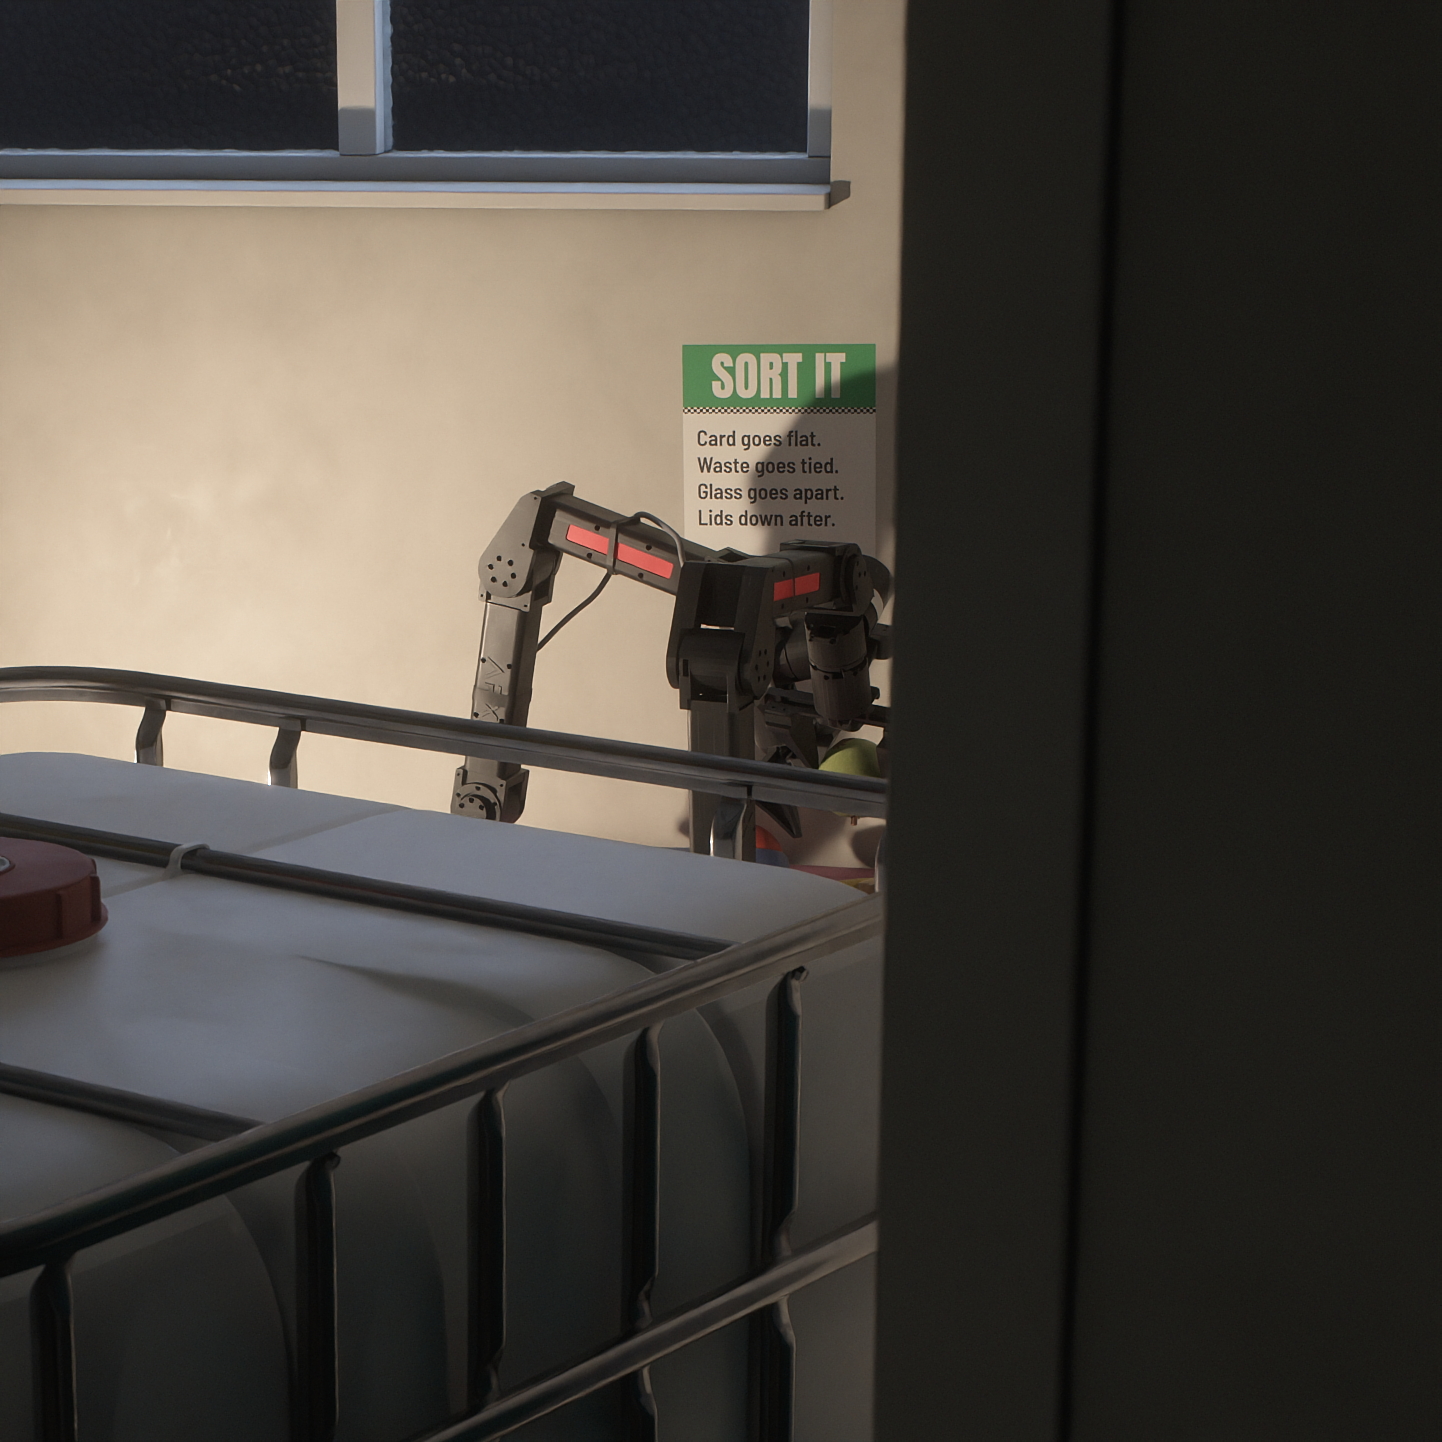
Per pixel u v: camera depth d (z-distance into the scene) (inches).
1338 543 53.83
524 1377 102.81
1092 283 53.21
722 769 124.62
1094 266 53.14
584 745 127.60
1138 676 55.08
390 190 181.34
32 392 189.53
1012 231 53.29
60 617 192.41
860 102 175.19
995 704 55.18
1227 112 52.64
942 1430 58.46
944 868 56.04
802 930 106.11
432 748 131.49
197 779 129.80
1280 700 54.64
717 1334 109.01
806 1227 111.51
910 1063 56.99
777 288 178.51
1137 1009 56.43
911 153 53.36
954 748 55.51
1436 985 55.17
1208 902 55.71
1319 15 51.98
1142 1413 58.12
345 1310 96.53
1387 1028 55.53
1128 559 54.66
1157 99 52.83
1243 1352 57.44
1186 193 53.08
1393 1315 56.68
